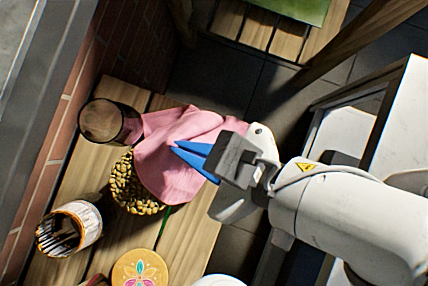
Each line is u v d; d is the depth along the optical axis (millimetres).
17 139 400
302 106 1253
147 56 893
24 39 391
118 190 533
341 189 295
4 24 390
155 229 602
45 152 545
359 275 309
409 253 253
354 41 702
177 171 508
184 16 922
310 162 333
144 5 740
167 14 935
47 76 402
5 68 388
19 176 416
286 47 979
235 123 559
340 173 314
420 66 603
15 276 599
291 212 310
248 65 1257
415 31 1263
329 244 294
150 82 1015
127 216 603
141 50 828
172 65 1226
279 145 1248
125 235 602
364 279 306
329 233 290
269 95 1254
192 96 1253
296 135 1249
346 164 996
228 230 1237
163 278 593
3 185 398
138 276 593
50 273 599
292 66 1258
